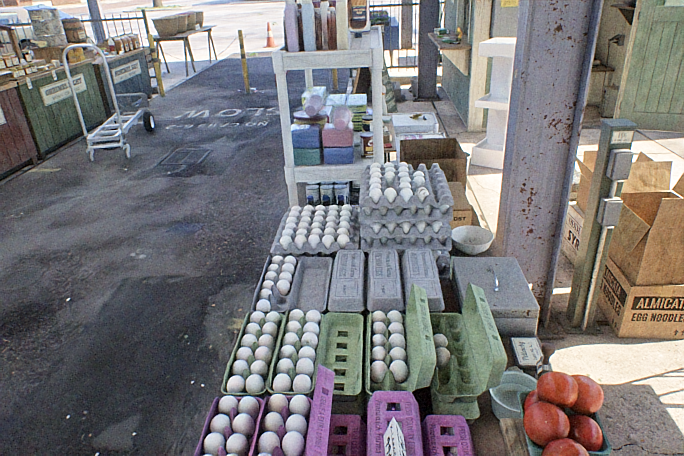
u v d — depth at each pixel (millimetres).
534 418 894
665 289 2330
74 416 2205
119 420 2171
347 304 1386
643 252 2260
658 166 2523
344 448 1053
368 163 2067
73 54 6145
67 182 4872
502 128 4787
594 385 951
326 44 2047
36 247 3673
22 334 2750
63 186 4779
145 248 3574
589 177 2834
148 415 2188
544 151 2191
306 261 1663
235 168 4989
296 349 1246
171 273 3247
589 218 2317
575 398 908
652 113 5294
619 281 2461
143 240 3687
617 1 6088
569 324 2581
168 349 2576
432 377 1146
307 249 1661
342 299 1384
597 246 2337
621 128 2082
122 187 4677
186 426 2123
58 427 2154
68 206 4334
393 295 1385
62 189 4709
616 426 2014
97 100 6610
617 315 2482
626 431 1991
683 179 2481
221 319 2781
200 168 5042
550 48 1997
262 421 1055
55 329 2776
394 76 8206
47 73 5581
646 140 5122
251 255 3406
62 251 3596
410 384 1136
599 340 2473
